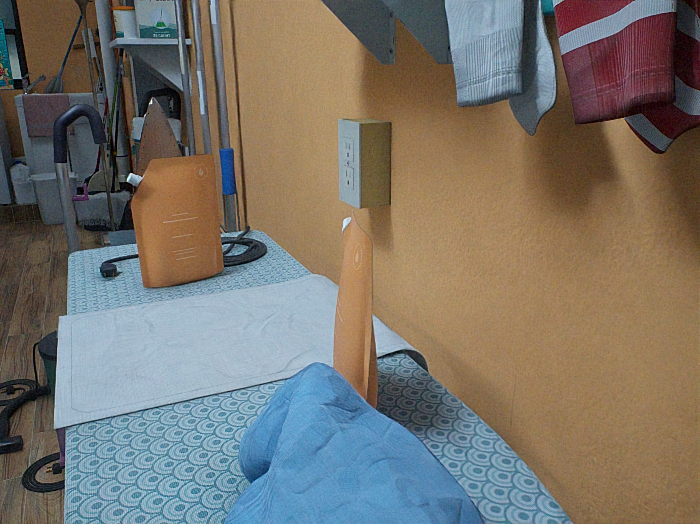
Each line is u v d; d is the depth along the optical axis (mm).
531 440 630
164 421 594
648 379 481
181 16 1884
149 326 807
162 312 853
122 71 4251
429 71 714
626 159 472
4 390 2426
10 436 2123
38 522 1720
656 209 453
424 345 817
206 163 956
